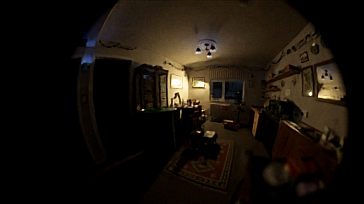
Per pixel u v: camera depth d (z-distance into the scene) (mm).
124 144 1649
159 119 1183
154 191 764
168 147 1434
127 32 658
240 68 2933
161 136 1303
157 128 1171
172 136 1500
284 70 1055
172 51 1923
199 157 1521
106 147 1324
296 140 599
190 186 925
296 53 646
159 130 1263
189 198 751
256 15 480
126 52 1077
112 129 2254
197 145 1850
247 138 2204
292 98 1106
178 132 2601
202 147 1848
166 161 1362
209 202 703
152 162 1283
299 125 660
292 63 876
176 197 745
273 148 1153
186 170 1199
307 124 664
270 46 1144
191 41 1508
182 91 3531
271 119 1472
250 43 1312
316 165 191
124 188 639
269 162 407
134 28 649
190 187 909
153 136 1253
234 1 344
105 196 357
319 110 427
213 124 3378
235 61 2576
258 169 375
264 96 2850
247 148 1746
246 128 2941
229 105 3386
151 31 908
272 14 314
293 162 279
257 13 432
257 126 2055
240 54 1980
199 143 1916
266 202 183
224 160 1426
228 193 803
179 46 1697
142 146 1711
